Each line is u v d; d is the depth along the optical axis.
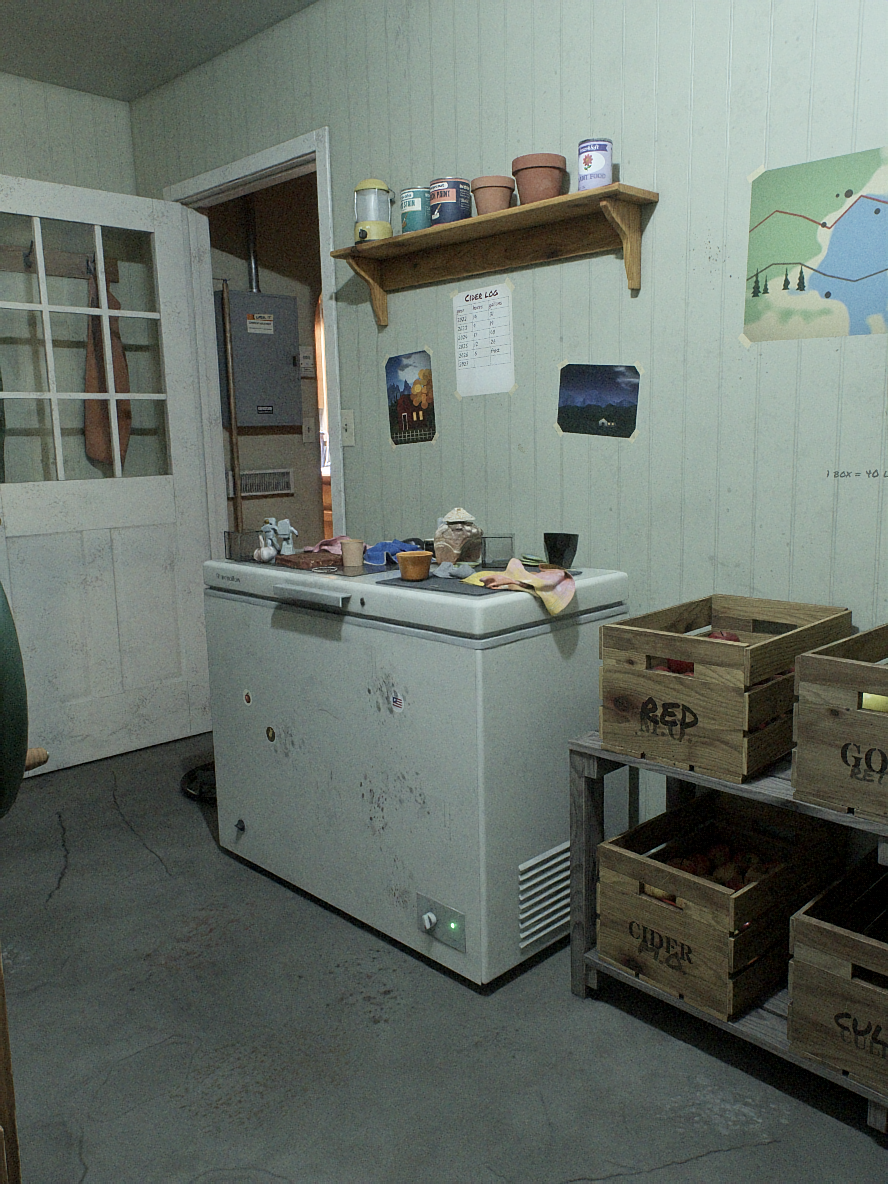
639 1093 1.743
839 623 1.913
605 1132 1.651
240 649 2.540
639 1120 1.677
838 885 1.772
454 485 2.759
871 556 1.944
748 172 2.023
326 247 3.001
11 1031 1.975
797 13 1.914
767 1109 1.699
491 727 1.955
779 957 1.863
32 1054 1.900
